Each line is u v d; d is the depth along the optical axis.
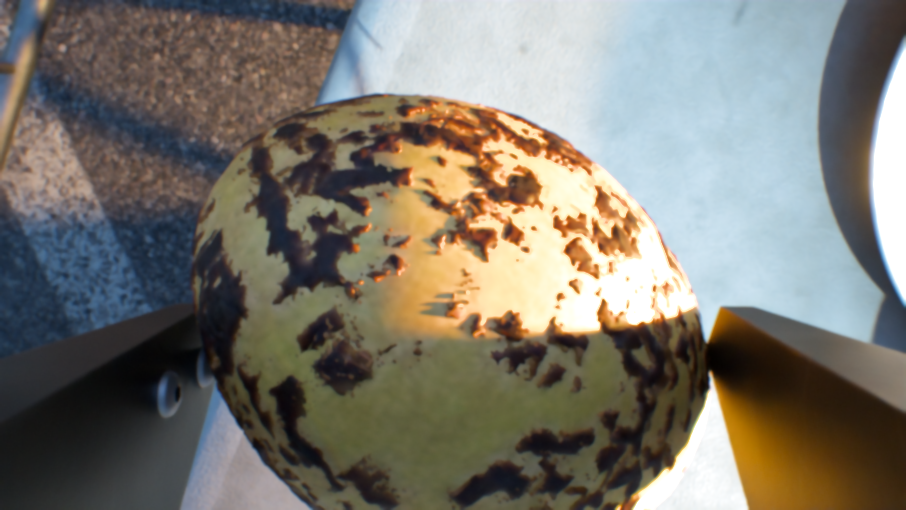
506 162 0.100
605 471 0.104
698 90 0.268
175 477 0.108
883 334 0.282
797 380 0.093
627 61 0.266
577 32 0.265
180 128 1.007
